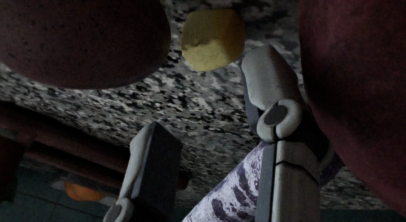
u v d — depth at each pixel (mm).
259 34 178
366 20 97
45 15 118
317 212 78
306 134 87
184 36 169
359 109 102
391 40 95
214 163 405
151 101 292
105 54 132
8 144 459
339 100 106
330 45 104
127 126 367
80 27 123
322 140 91
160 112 308
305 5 115
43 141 429
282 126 86
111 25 128
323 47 106
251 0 159
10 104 408
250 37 182
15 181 702
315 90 115
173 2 174
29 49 124
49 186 919
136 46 138
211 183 499
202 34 164
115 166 450
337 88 105
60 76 134
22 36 121
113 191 712
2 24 119
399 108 96
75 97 330
